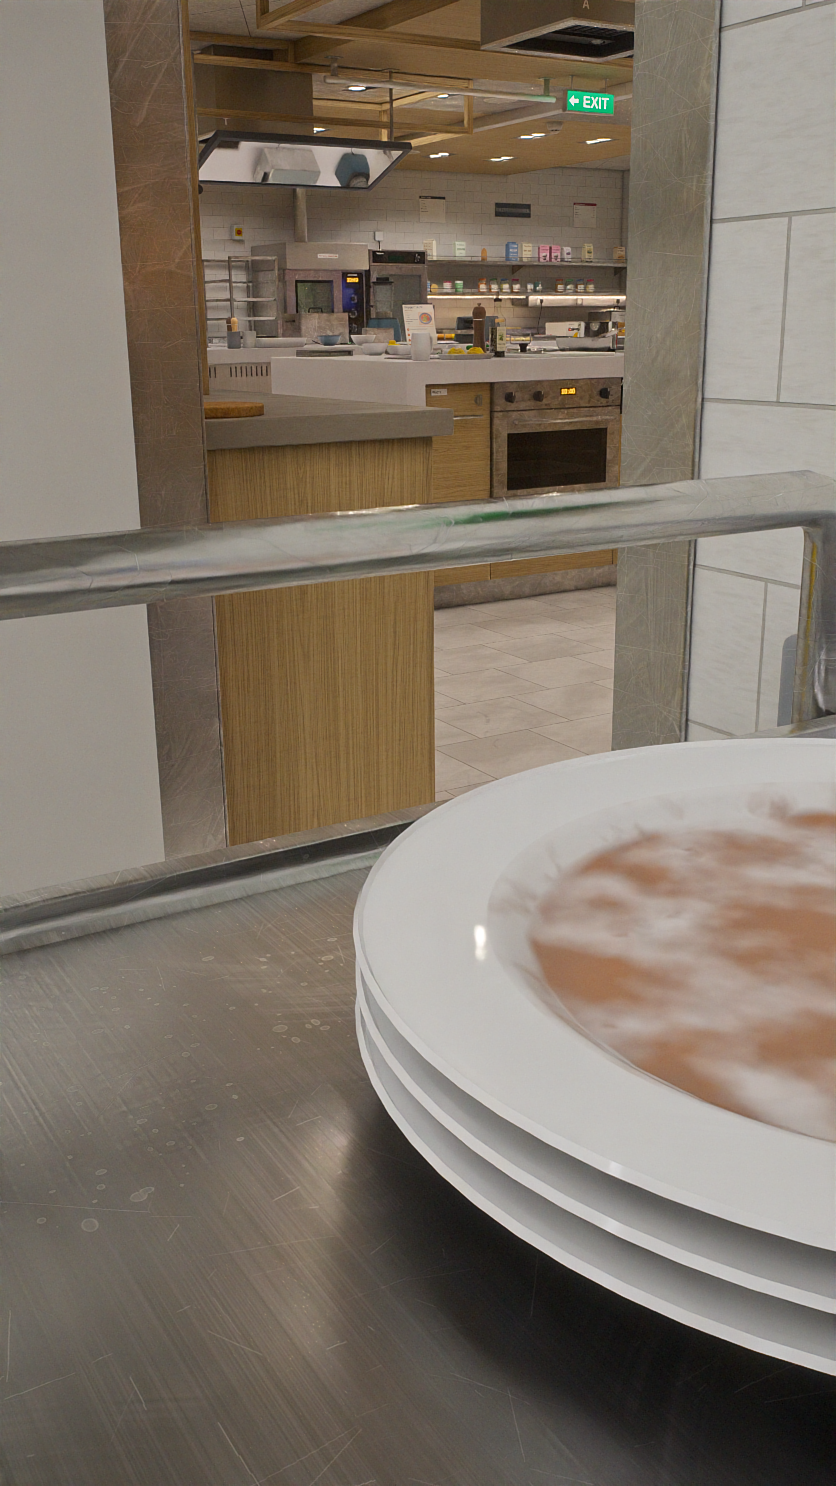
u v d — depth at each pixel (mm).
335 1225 288
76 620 1650
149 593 433
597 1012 311
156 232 1632
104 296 1569
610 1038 299
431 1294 267
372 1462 228
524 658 4363
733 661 816
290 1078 345
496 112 9429
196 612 1785
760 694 801
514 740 3508
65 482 1600
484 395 4927
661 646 861
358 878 469
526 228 13697
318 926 432
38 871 1706
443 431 2062
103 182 1536
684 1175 231
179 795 1839
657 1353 251
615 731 917
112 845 1750
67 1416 238
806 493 574
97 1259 278
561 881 380
